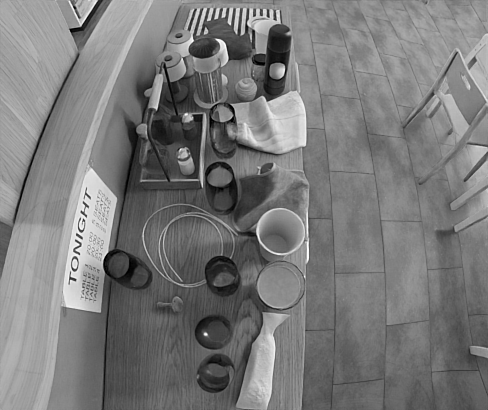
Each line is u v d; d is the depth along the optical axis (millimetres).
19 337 368
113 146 657
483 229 1640
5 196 423
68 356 436
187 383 568
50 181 475
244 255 683
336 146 1855
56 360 399
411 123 1954
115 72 591
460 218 1671
